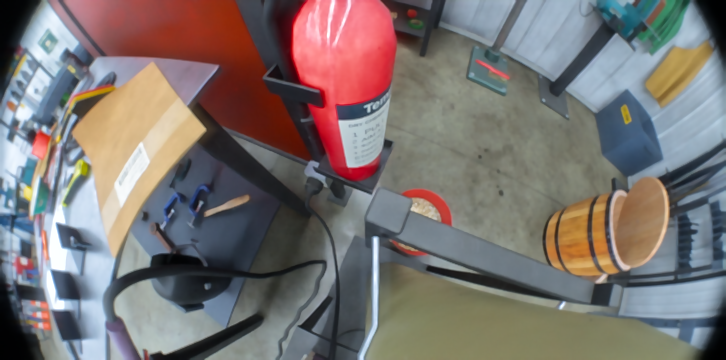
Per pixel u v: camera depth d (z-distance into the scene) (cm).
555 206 104.7
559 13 87.4
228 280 65.2
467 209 104.4
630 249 44.5
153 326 75.6
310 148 55.5
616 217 67.4
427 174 110.1
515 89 133.6
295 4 20.8
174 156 17.6
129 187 15.9
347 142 34.2
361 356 17.8
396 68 134.5
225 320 61.6
